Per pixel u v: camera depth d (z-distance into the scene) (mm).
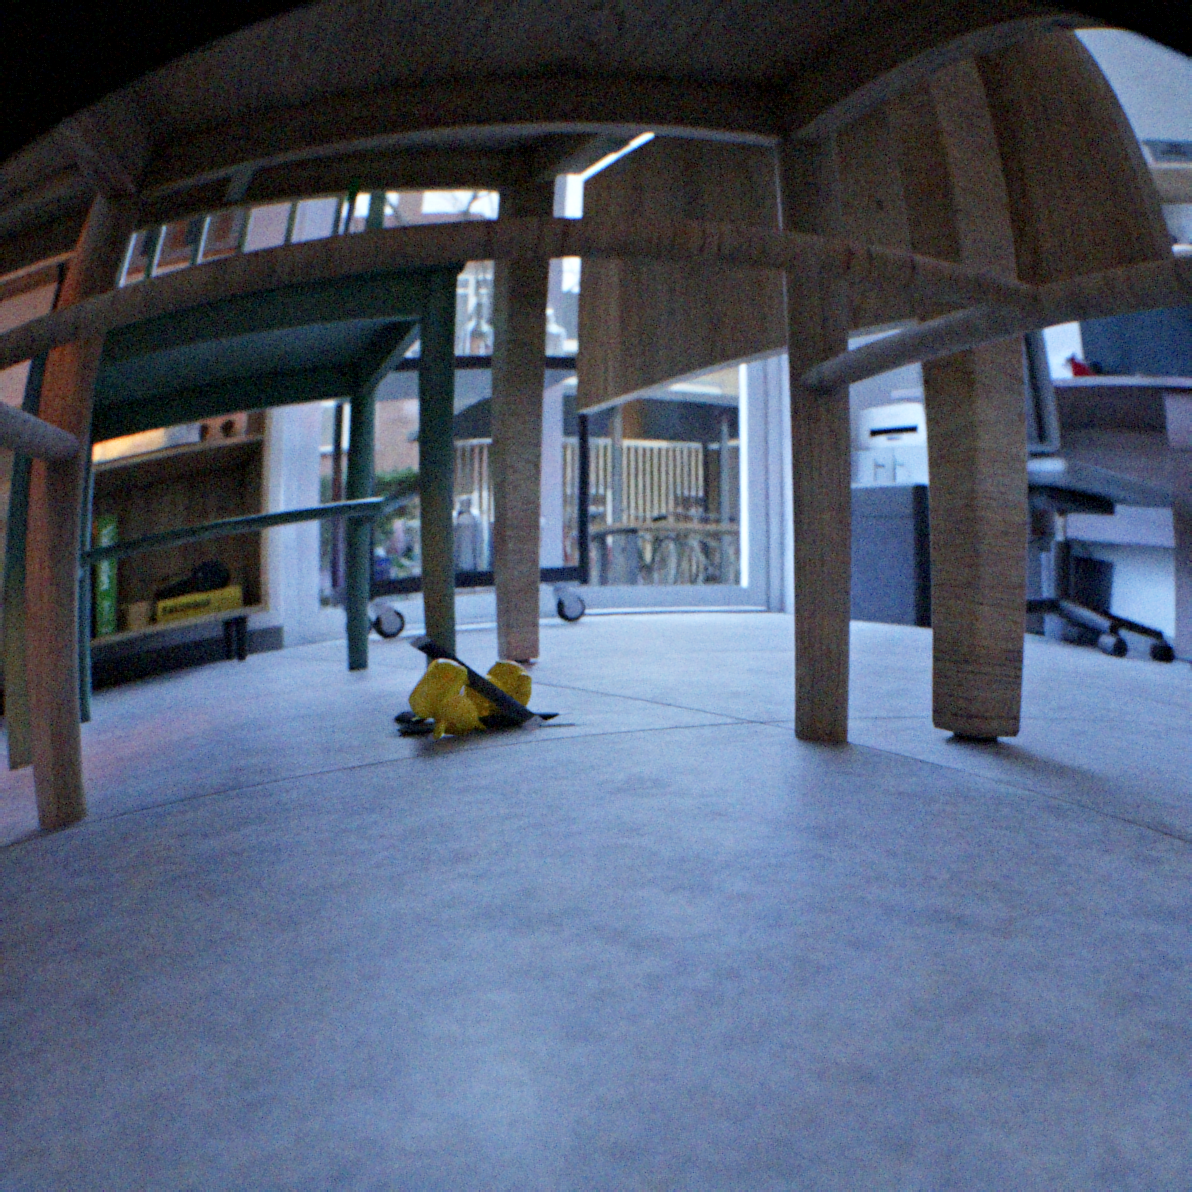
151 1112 171
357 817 378
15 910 301
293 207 843
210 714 873
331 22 138
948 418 465
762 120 332
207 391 924
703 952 236
